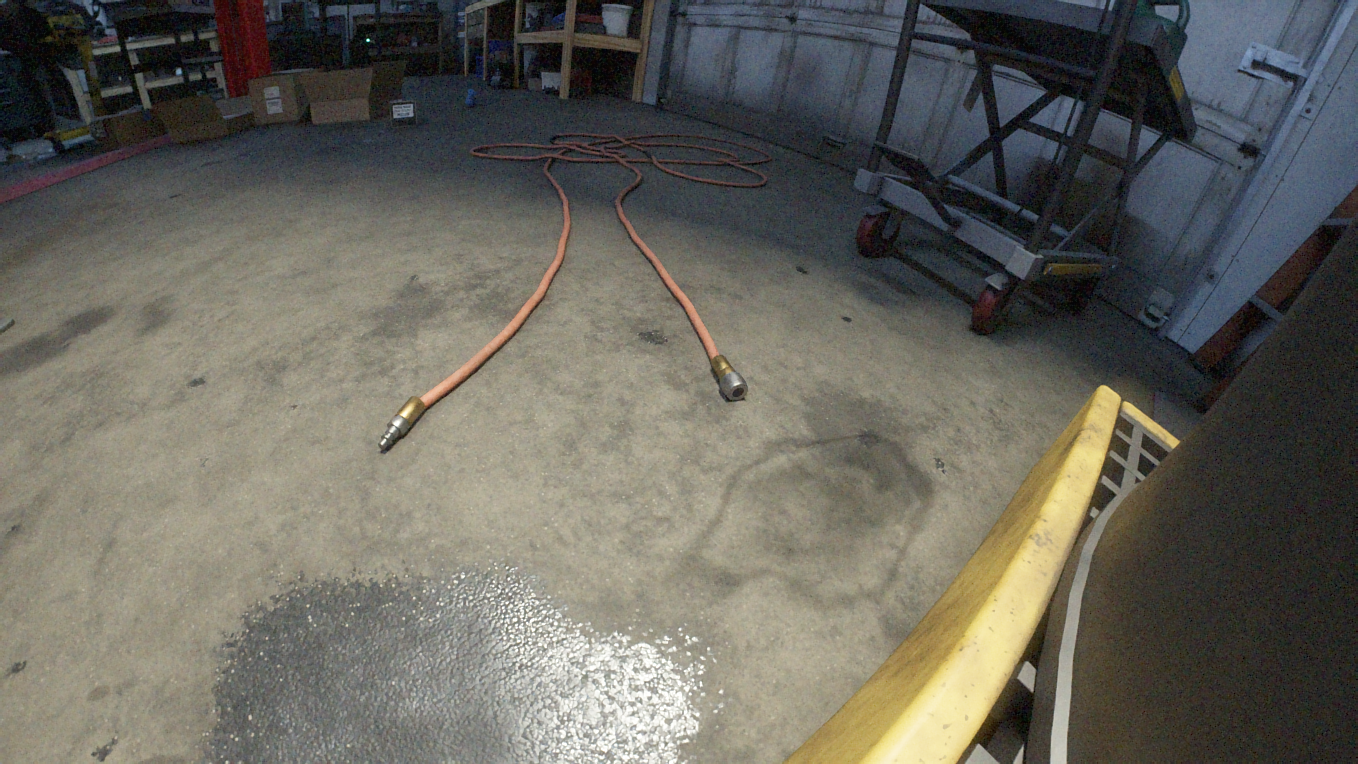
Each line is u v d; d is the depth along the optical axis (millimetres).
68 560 175
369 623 240
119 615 170
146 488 246
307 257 598
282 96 1644
